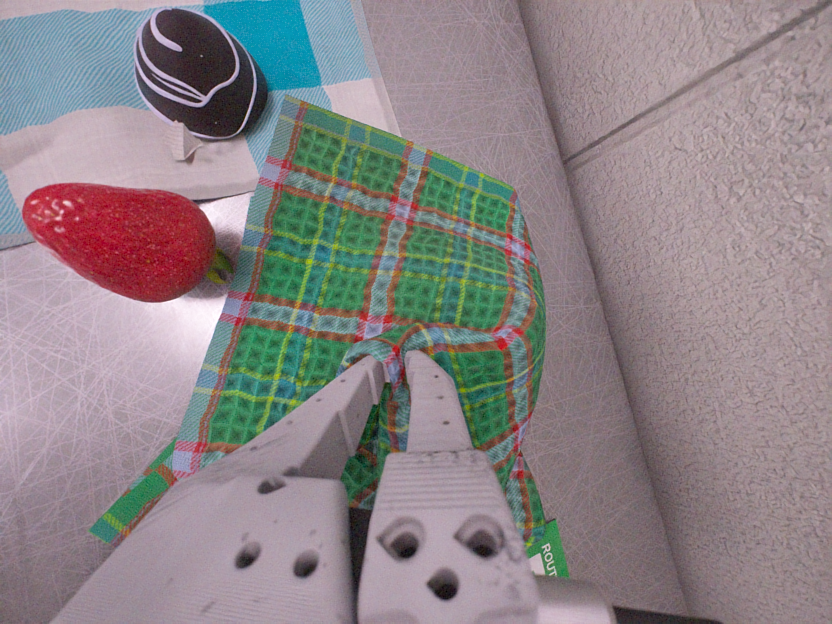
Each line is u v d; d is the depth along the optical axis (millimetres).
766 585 170
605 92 165
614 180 176
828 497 133
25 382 119
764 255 127
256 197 135
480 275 137
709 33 121
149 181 122
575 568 181
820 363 122
